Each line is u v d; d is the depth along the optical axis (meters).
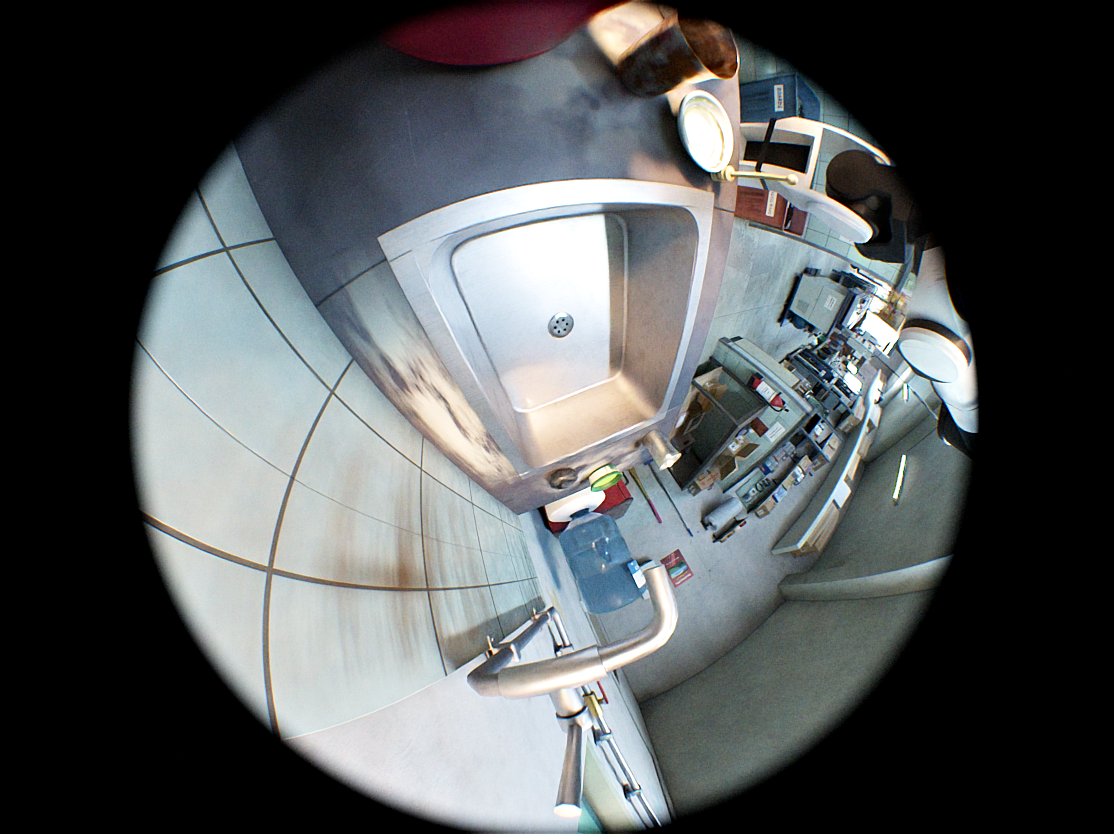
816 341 3.206
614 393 0.555
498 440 0.350
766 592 1.326
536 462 0.463
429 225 0.122
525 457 0.450
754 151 0.129
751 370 1.477
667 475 2.639
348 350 0.164
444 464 0.320
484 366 0.336
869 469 1.343
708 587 1.634
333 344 0.142
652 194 0.147
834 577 0.662
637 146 0.107
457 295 0.273
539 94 0.061
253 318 0.055
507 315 0.364
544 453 0.481
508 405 0.485
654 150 0.110
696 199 0.153
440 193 0.108
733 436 1.403
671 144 0.103
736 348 1.590
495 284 0.316
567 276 0.345
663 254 0.265
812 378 2.497
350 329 0.152
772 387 1.304
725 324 1.596
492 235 0.256
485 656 0.166
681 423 2.238
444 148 0.080
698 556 1.896
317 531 0.080
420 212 0.113
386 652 0.071
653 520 2.313
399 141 0.062
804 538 1.225
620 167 0.124
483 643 0.169
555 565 0.930
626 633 1.544
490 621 0.211
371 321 0.158
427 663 0.092
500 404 0.376
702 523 2.121
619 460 0.608
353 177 0.066
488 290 0.319
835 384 2.222
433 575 0.172
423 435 0.287
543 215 0.201
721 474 1.708
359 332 0.158
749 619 1.214
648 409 0.499
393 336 0.178
